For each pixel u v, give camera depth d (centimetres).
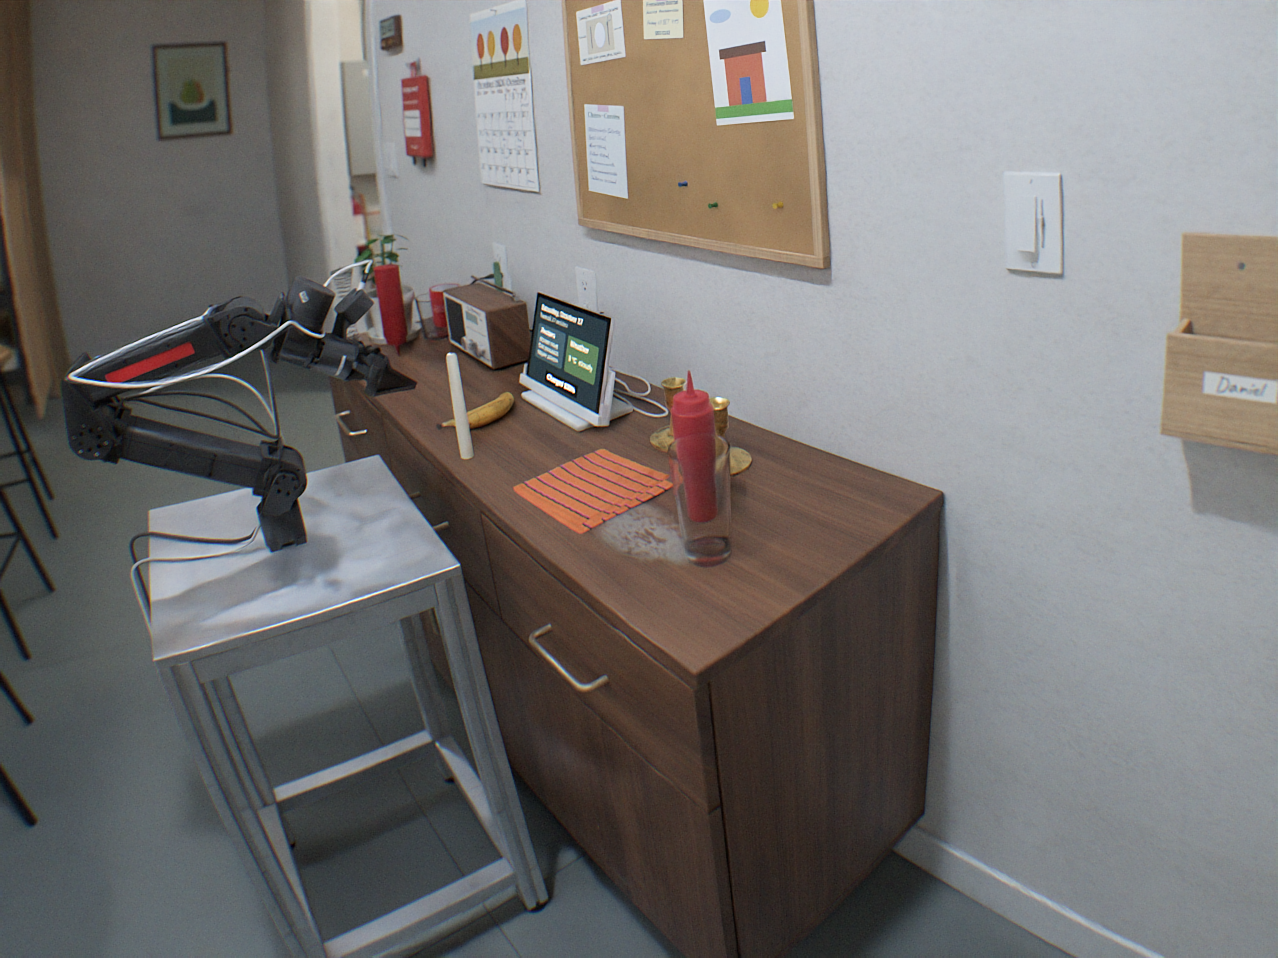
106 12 364.9
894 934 78.0
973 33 84.1
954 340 88.0
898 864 91.4
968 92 85.1
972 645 85.8
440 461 105.5
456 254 203.1
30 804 85.3
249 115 422.9
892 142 93.7
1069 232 76.5
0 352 184.6
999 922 76.9
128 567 171.5
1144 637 68.2
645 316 136.3
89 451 71.4
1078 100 75.0
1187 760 62.4
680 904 67.7
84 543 179.3
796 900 69.6
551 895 88.3
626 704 70.4
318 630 72.3
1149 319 69.7
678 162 123.7
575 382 121.9
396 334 151.8
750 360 115.8
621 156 135.6
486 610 100.0
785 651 68.7
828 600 73.5
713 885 61.6
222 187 409.5
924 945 75.2
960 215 86.8
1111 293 72.9
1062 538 76.8
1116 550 71.6
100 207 359.2
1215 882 56.9
